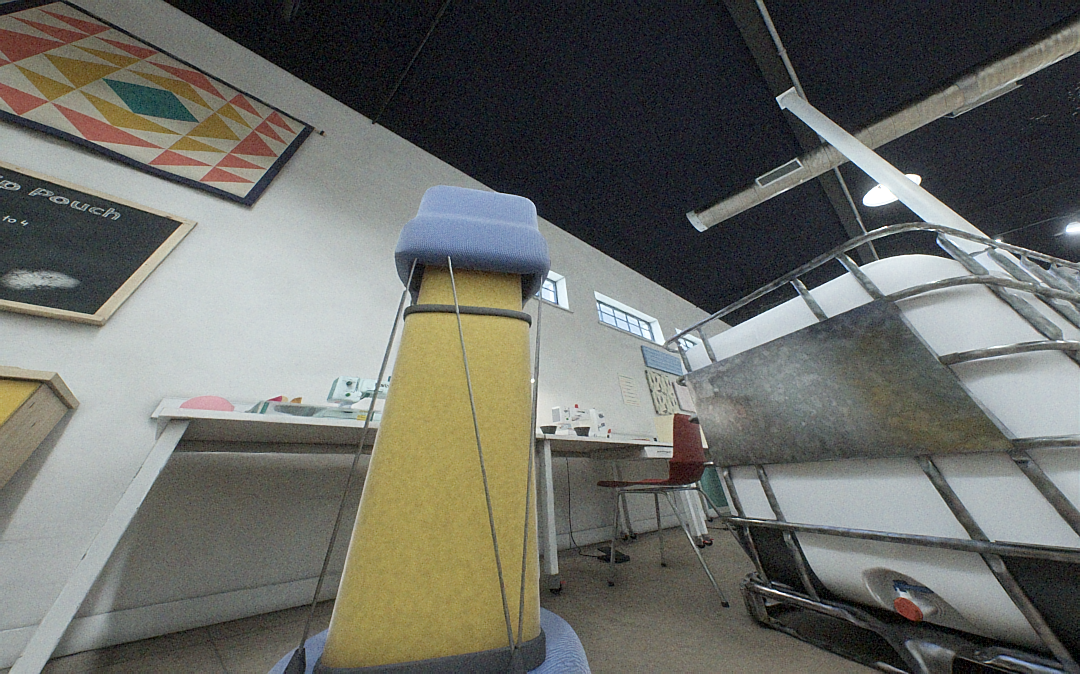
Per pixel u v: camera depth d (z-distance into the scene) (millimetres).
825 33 2630
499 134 3303
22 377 860
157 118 1866
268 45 2578
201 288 1626
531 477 695
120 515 768
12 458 976
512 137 3337
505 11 2440
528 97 2993
